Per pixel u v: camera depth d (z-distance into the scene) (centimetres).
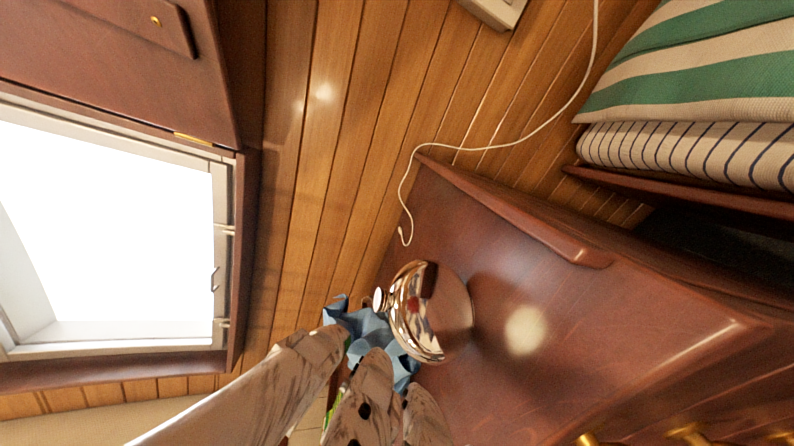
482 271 22.6
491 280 21.2
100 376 54.4
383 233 56.2
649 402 17.3
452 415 22.4
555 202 61.9
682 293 10.8
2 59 26.0
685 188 36.9
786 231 38.6
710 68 27.6
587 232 18.7
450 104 43.5
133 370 56.5
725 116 27.7
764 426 26.0
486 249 22.8
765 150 28.5
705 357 10.4
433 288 21.0
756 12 25.4
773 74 24.2
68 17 23.4
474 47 39.7
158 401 70.4
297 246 53.2
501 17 35.9
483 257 22.9
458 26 37.8
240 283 48.3
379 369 6.5
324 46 35.7
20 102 33.5
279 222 49.2
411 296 19.8
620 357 12.1
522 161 53.2
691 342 10.4
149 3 21.9
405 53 38.1
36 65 26.2
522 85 44.5
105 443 62.4
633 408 17.5
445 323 19.9
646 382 11.4
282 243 52.0
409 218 47.2
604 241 16.9
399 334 18.5
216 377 71.6
